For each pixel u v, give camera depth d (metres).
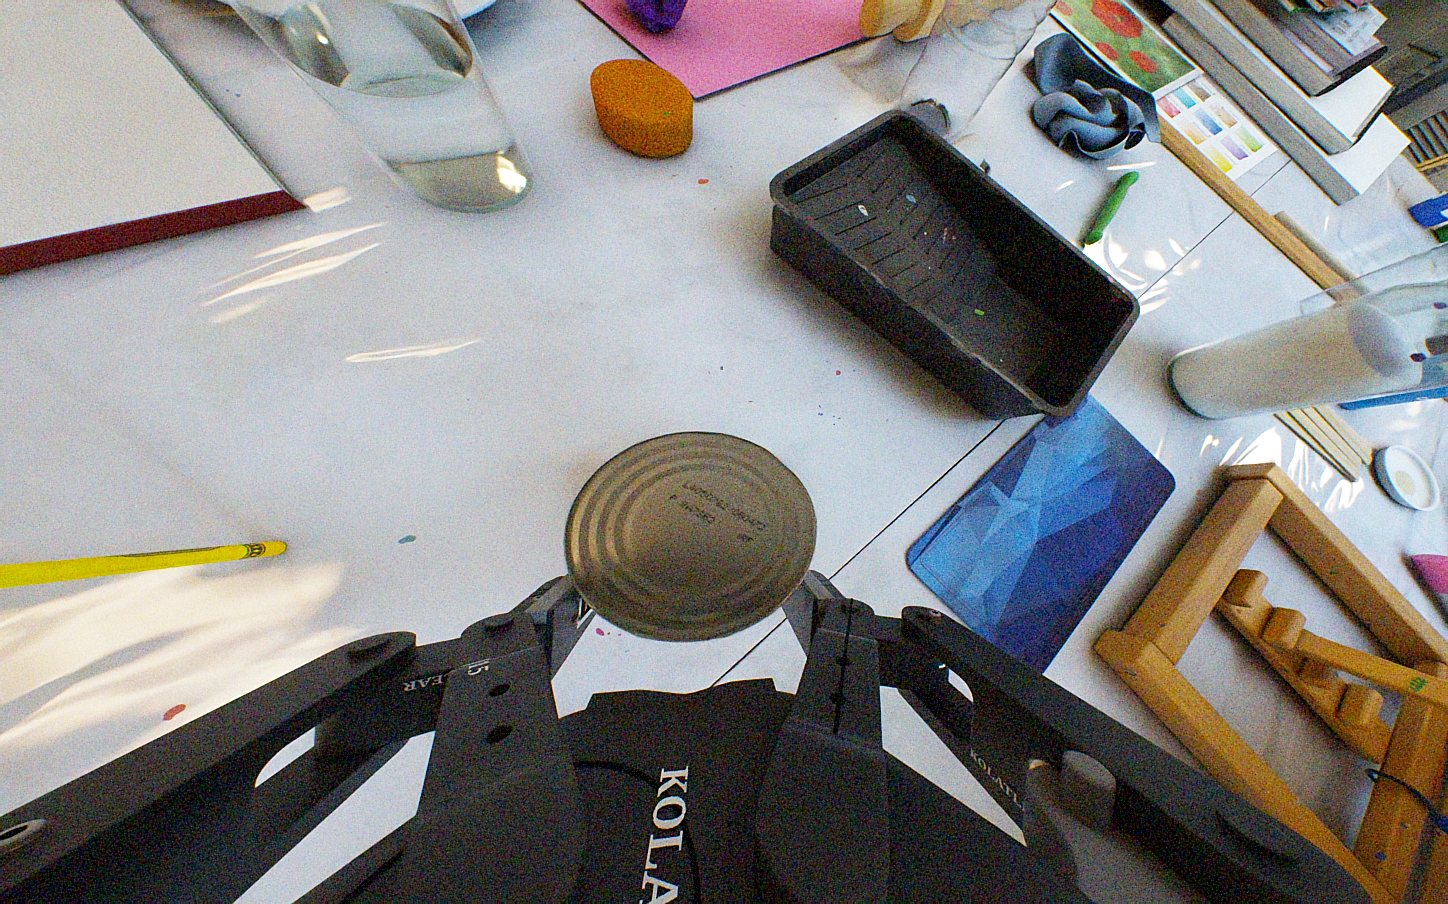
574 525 0.090
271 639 0.145
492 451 0.179
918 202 0.248
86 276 0.158
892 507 0.222
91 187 0.158
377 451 0.168
